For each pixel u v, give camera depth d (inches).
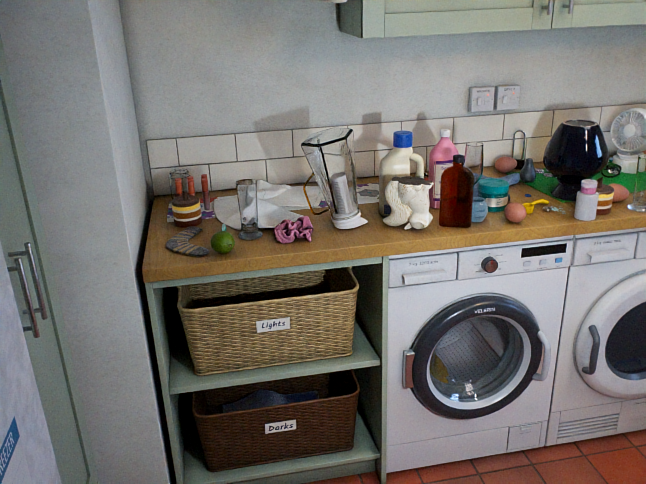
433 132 90.99
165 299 80.27
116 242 63.26
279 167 88.53
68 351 63.03
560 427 88.06
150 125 83.30
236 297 86.95
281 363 76.19
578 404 86.73
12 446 30.45
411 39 85.65
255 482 82.86
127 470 74.02
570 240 75.98
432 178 77.31
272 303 71.84
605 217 74.33
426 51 86.67
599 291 79.97
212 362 74.15
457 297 76.12
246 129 85.96
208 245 70.21
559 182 80.58
